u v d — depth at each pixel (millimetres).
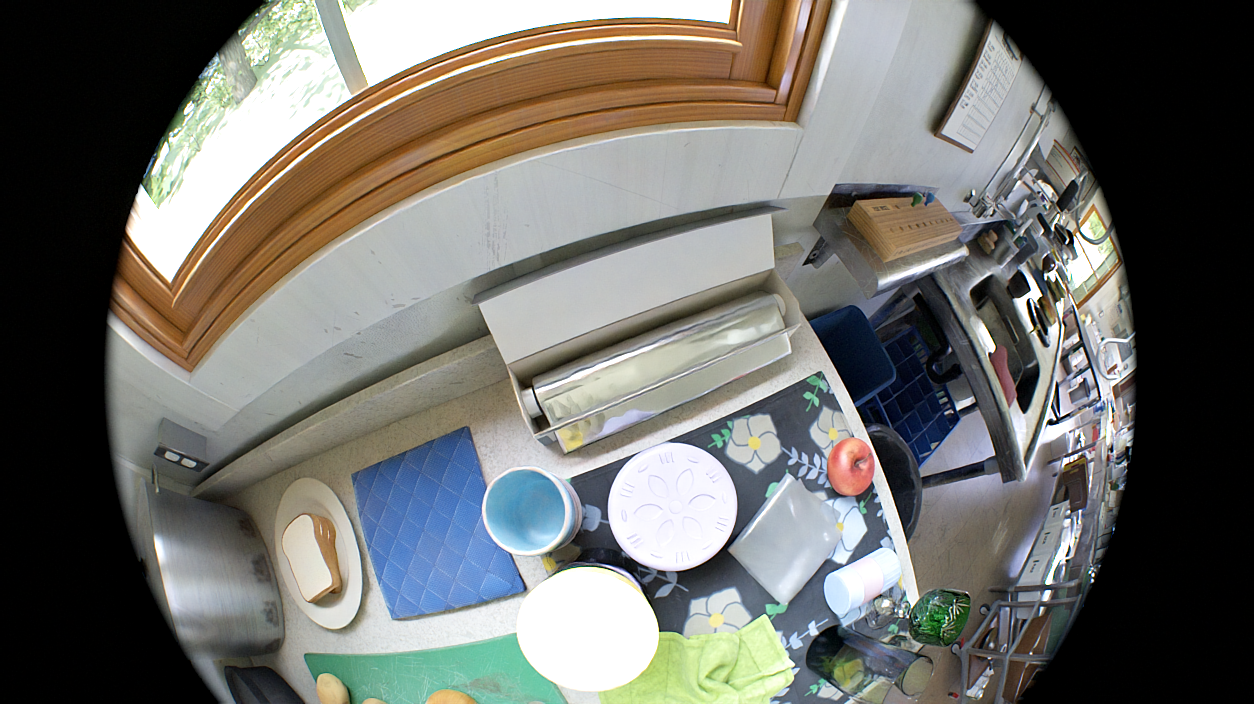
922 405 986
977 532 986
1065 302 1202
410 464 346
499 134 173
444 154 168
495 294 261
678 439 371
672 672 265
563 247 294
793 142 230
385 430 373
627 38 137
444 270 238
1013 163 289
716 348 357
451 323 321
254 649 137
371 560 297
